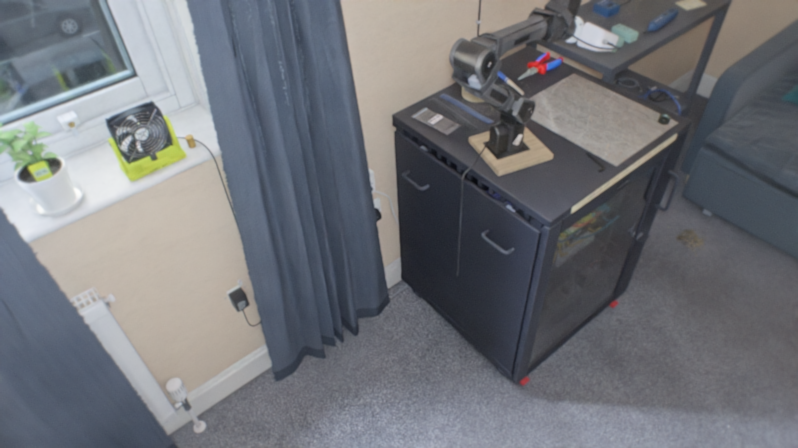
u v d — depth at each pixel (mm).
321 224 1672
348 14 1491
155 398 1685
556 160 1507
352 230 1840
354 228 1831
